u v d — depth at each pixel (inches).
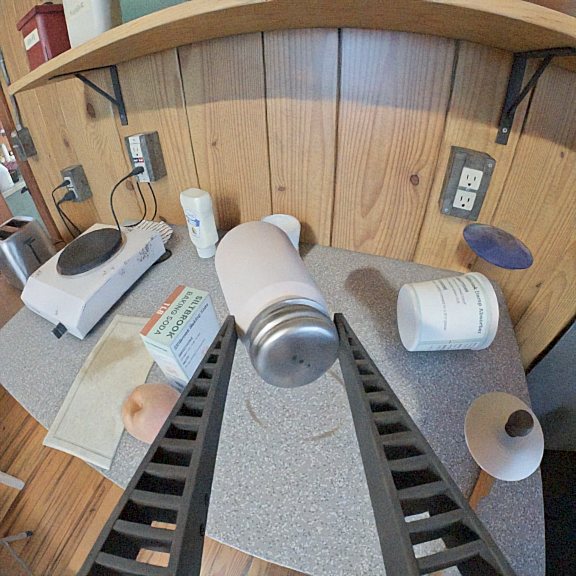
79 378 14.17
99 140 23.90
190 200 19.67
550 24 5.09
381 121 16.52
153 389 11.16
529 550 6.98
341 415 13.32
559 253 17.18
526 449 7.33
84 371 14.58
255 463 11.52
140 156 21.64
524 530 7.72
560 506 20.60
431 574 7.14
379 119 16.48
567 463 33.50
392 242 22.31
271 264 5.35
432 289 14.15
